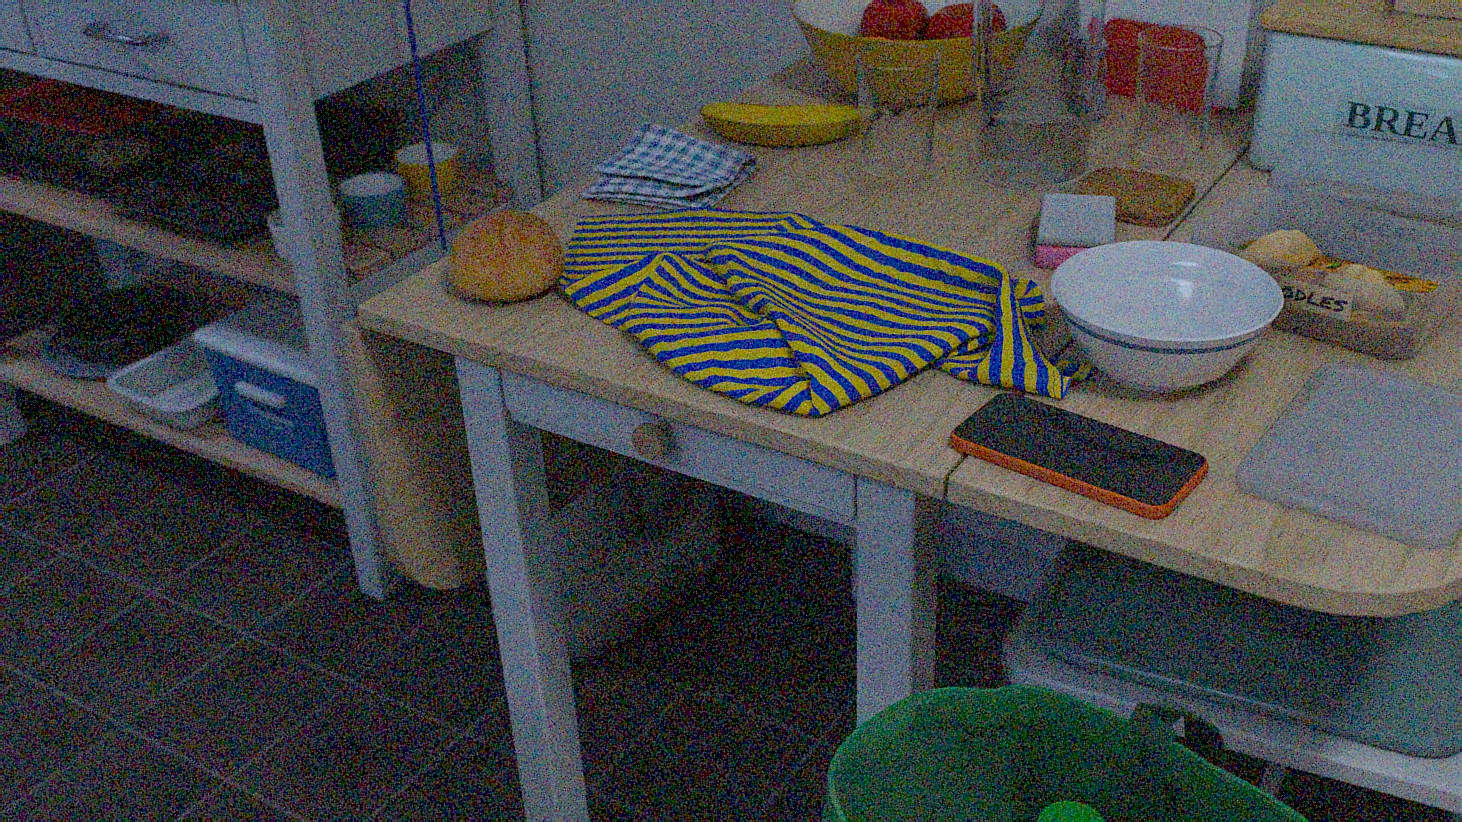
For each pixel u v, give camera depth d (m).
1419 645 1.217
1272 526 0.887
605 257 1.235
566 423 1.190
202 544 2.218
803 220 1.263
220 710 1.906
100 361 2.376
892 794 0.799
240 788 1.788
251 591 2.116
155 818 1.750
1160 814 0.778
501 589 1.335
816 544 2.161
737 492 2.224
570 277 1.204
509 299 1.161
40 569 2.181
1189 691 1.192
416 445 1.287
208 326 2.107
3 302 2.710
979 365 1.026
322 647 2.005
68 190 2.164
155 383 2.302
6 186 2.186
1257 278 1.038
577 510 1.848
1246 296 1.045
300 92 1.734
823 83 1.586
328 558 2.176
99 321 2.500
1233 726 1.171
